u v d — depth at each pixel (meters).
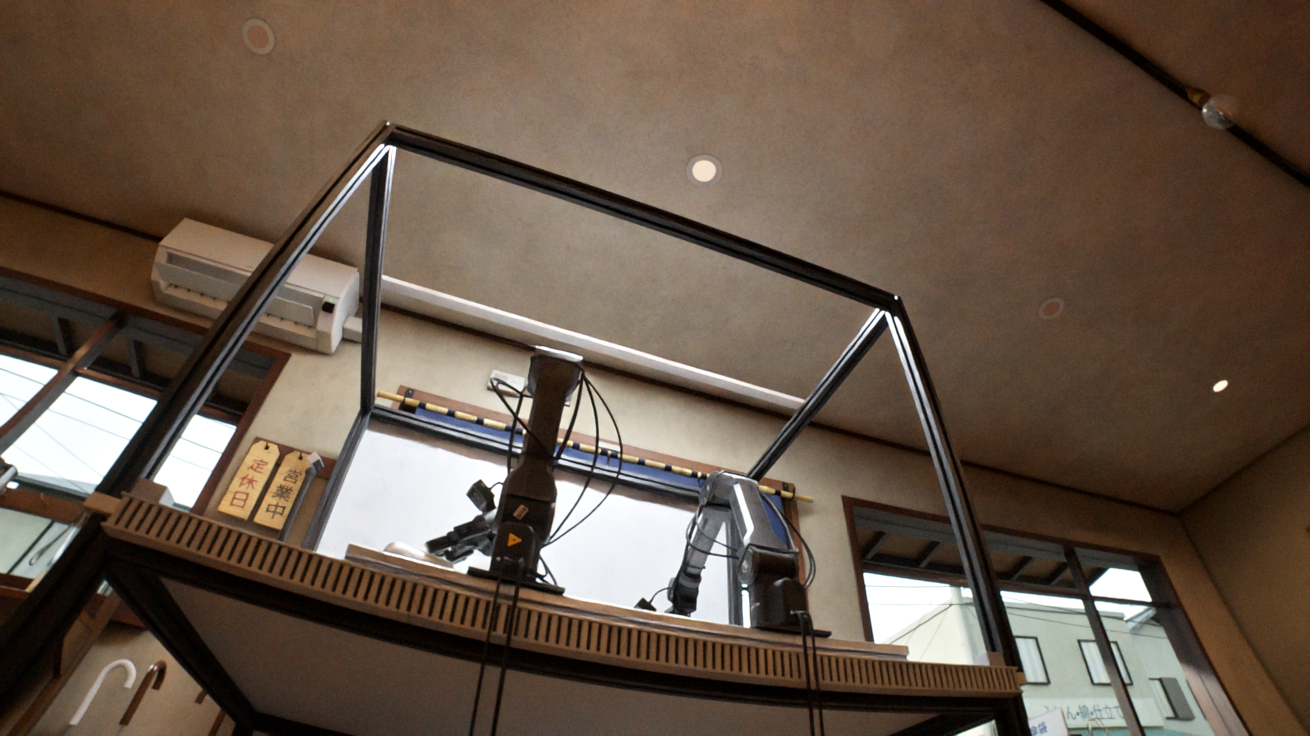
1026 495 3.261
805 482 2.744
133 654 1.355
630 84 1.922
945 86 1.884
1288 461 3.133
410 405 2.226
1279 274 2.325
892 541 3.918
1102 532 3.286
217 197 2.182
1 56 1.767
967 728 0.965
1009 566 4.213
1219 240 2.221
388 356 2.394
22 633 0.497
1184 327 2.560
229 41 1.768
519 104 1.967
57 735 1.194
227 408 2.997
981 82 1.864
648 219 1.482
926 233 2.277
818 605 2.311
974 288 2.447
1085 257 2.317
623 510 2.160
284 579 0.604
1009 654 0.953
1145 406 2.950
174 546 0.572
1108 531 3.315
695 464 2.579
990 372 2.780
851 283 1.603
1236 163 1.979
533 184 1.412
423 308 2.574
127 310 2.024
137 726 1.260
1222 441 3.179
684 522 2.222
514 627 0.678
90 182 2.113
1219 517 3.447
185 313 2.133
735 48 1.835
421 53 1.838
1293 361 2.705
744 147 2.066
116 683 1.299
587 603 0.775
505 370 2.574
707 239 1.518
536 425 0.940
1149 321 2.541
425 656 0.811
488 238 2.331
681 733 1.064
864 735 1.103
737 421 2.859
